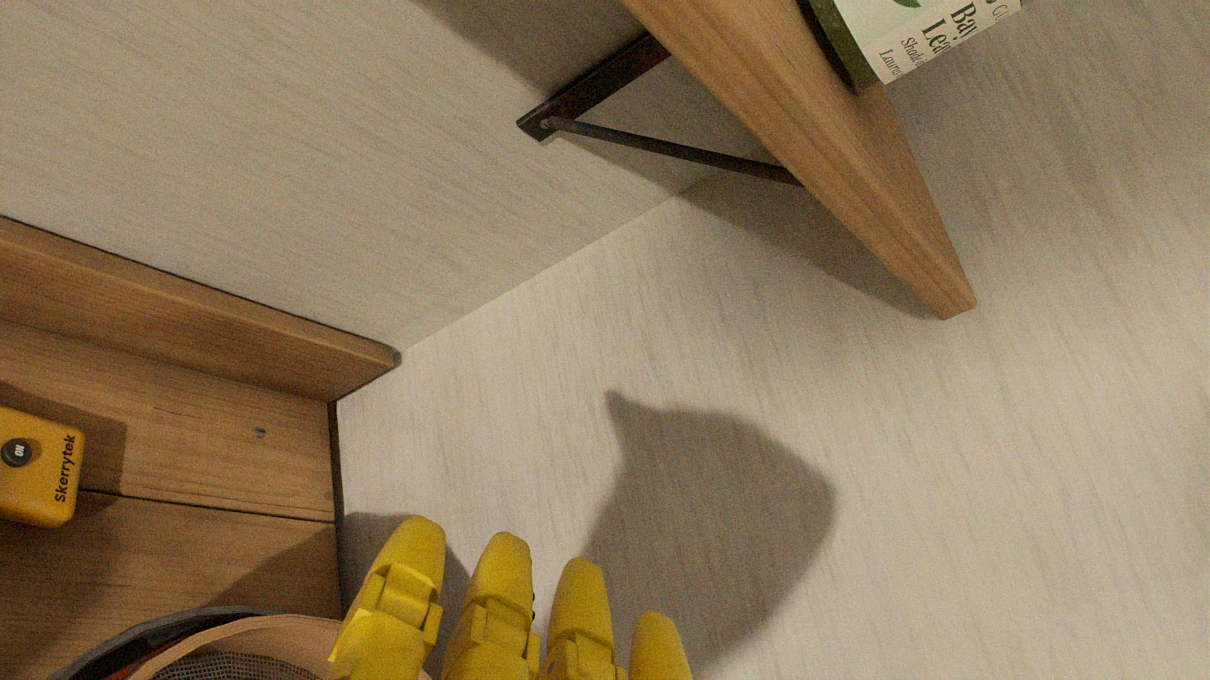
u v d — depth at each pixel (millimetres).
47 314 613
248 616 493
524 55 529
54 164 523
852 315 582
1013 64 564
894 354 559
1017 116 554
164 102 501
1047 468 493
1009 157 550
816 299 599
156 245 613
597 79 547
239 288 681
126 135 517
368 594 150
